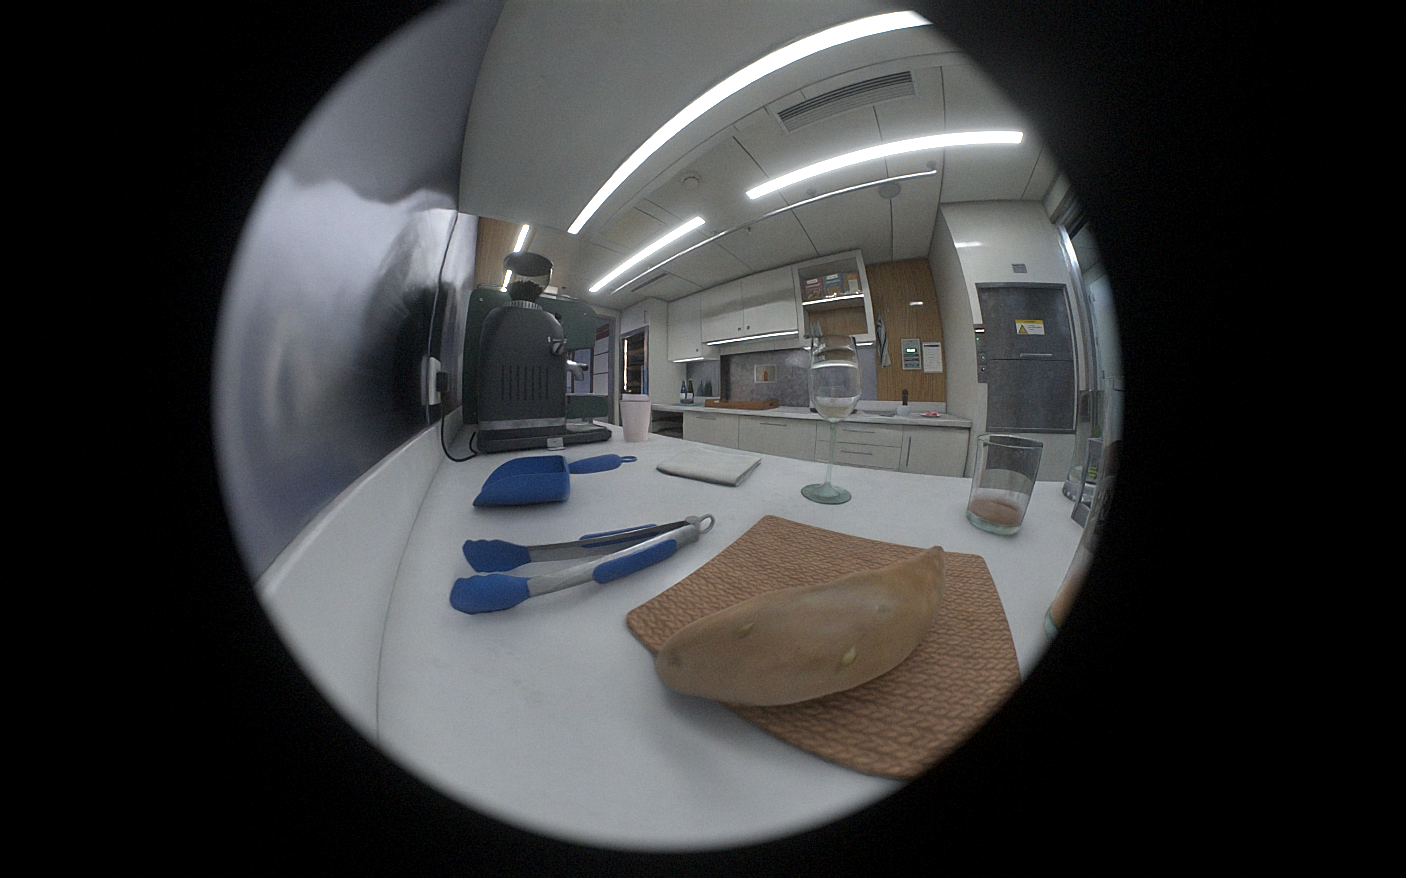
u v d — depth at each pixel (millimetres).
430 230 181
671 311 2734
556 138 200
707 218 1256
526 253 490
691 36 71
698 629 72
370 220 59
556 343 543
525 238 746
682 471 385
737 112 170
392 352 148
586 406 858
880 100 243
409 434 200
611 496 301
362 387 94
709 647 60
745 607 74
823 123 461
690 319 2519
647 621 106
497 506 234
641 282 2233
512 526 199
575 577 127
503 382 471
